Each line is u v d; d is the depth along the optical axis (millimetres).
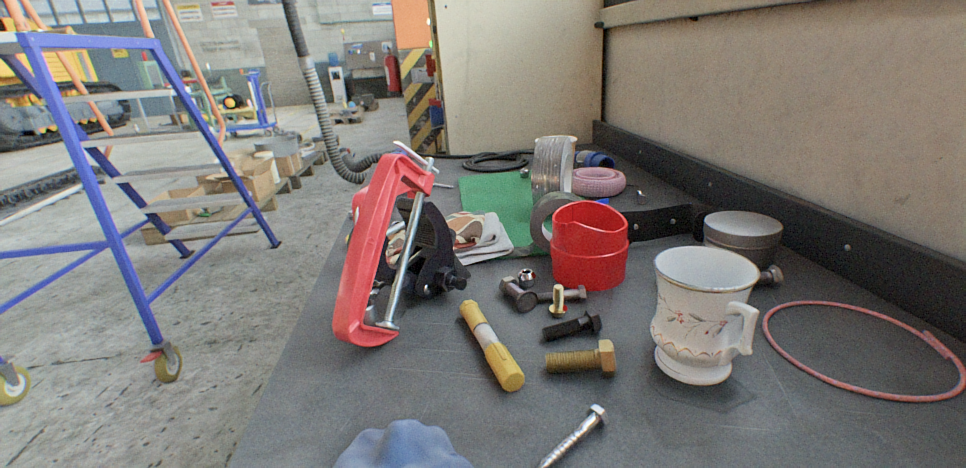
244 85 13058
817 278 558
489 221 734
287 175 4568
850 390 384
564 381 417
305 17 12621
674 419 367
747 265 392
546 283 590
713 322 371
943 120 475
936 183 488
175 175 2544
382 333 485
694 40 894
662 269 417
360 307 445
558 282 587
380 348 482
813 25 619
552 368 418
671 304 386
